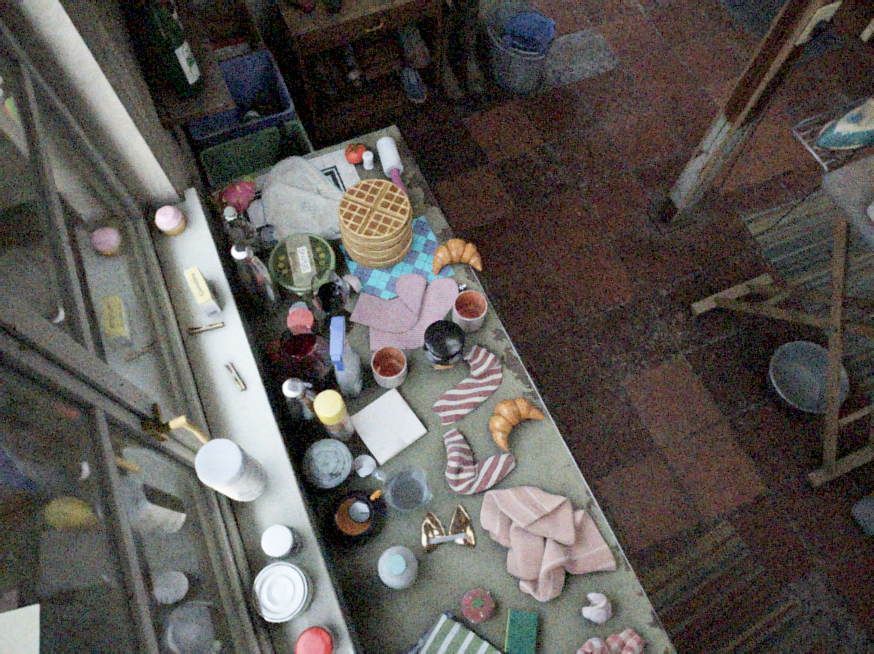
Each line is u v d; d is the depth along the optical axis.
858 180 1.699
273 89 2.340
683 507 2.200
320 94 2.625
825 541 2.155
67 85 1.056
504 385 1.435
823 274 2.581
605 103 2.967
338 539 1.267
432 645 1.195
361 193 1.474
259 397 1.214
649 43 3.127
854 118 1.676
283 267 1.487
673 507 2.200
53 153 1.759
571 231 2.672
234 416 1.198
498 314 2.509
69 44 0.998
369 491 1.336
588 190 2.759
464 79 3.004
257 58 2.204
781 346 2.332
